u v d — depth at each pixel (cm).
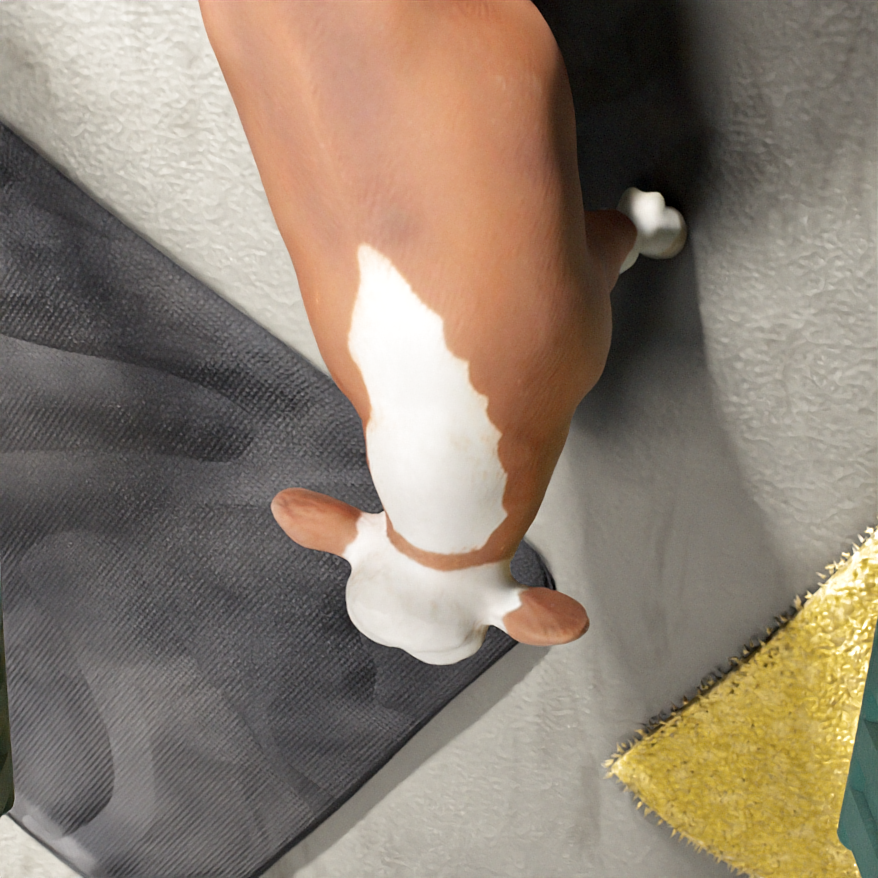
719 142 28.2
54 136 32.0
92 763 39.9
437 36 21.7
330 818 38.9
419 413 23.3
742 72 27.4
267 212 31.5
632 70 28.0
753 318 29.6
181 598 36.4
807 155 27.8
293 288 32.1
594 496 32.4
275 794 38.4
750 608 32.5
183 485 34.7
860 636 31.5
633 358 30.7
